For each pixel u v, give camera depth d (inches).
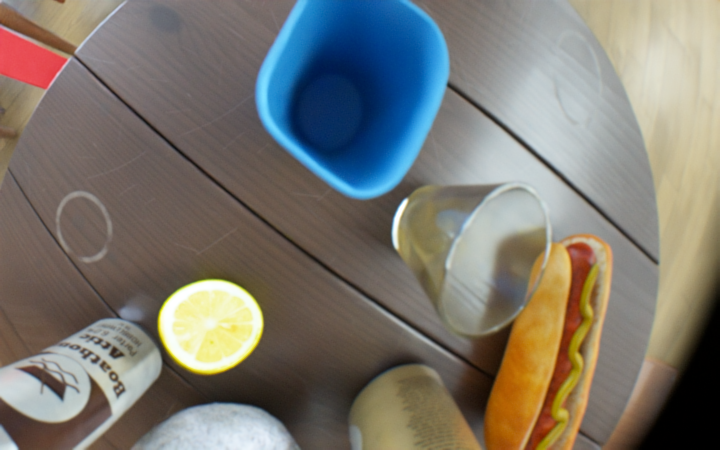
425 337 2.21
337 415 2.32
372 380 2.43
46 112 10.84
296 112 6.46
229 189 6.87
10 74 29.40
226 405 3.63
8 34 29.01
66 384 3.42
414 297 2.99
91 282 7.68
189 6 9.18
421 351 2.05
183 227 7.08
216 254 6.36
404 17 3.03
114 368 4.30
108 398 3.46
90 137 9.52
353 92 5.84
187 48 8.78
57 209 9.24
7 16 49.07
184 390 4.82
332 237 5.00
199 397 4.51
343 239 4.83
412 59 3.24
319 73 6.36
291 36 3.99
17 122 70.52
